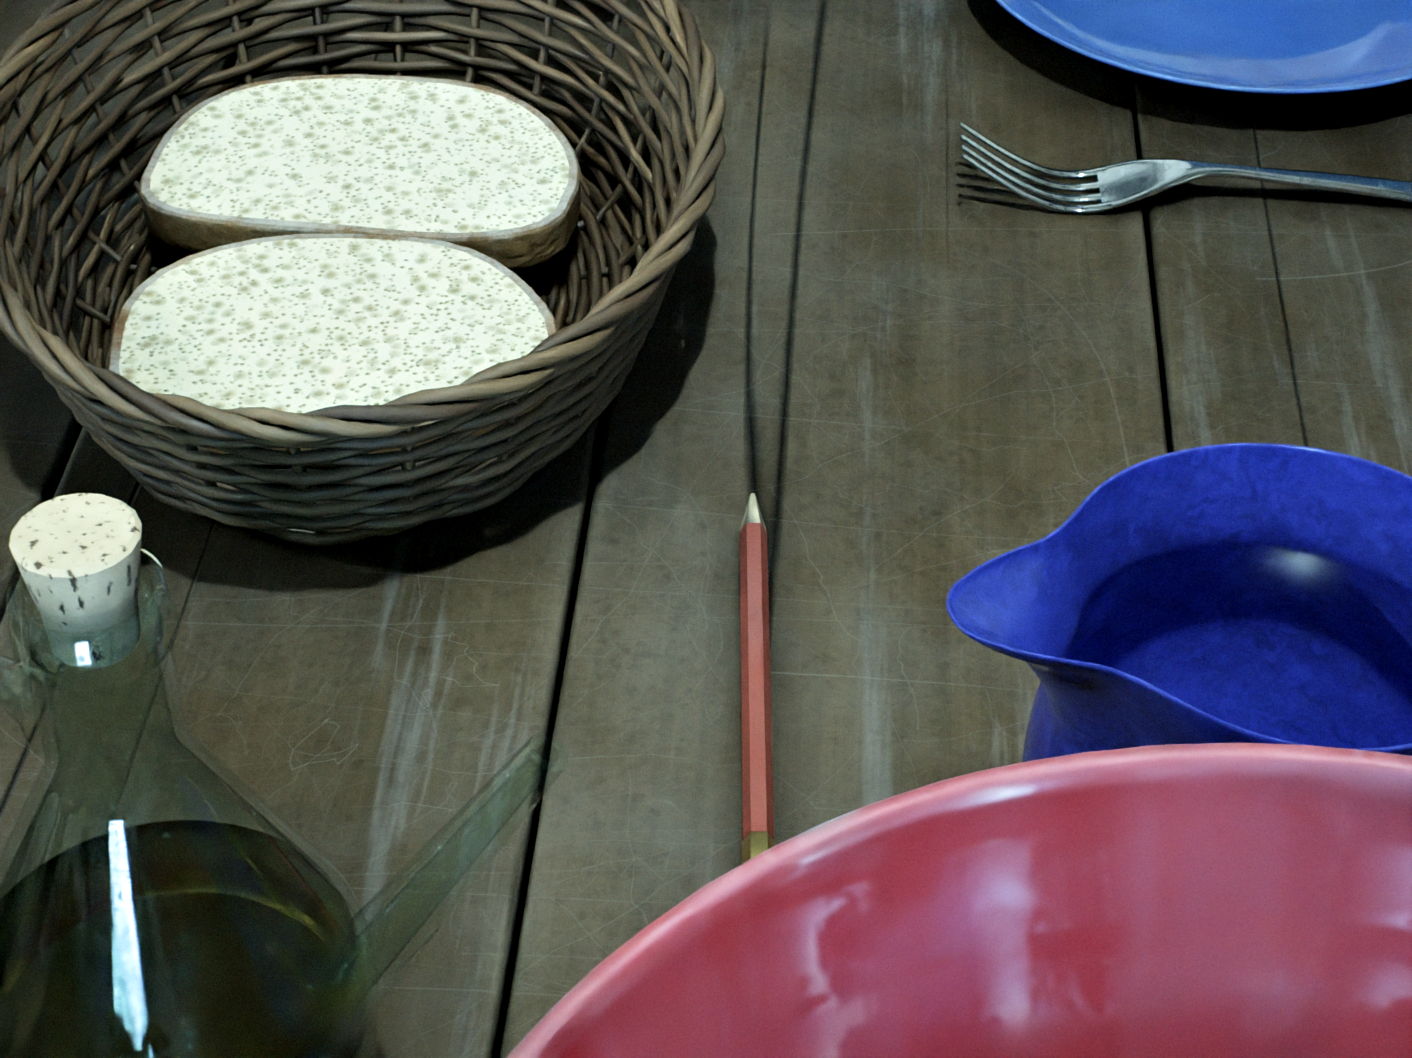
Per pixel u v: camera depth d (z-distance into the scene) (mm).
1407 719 581
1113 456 745
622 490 732
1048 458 744
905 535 718
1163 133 881
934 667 677
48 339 668
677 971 414
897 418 758
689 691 669
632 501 728
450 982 595
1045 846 443
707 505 727
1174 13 932
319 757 650
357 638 684
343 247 761
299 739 655
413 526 704
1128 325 795
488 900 614
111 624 471
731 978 423
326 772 646
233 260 756
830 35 931
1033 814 439
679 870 621
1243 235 833
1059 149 873
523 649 681
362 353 720
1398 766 436
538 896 615
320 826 632
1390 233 834
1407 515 549
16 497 728
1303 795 441
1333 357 782
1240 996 461
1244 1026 463
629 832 631
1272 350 785
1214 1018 463
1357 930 452
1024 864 443
